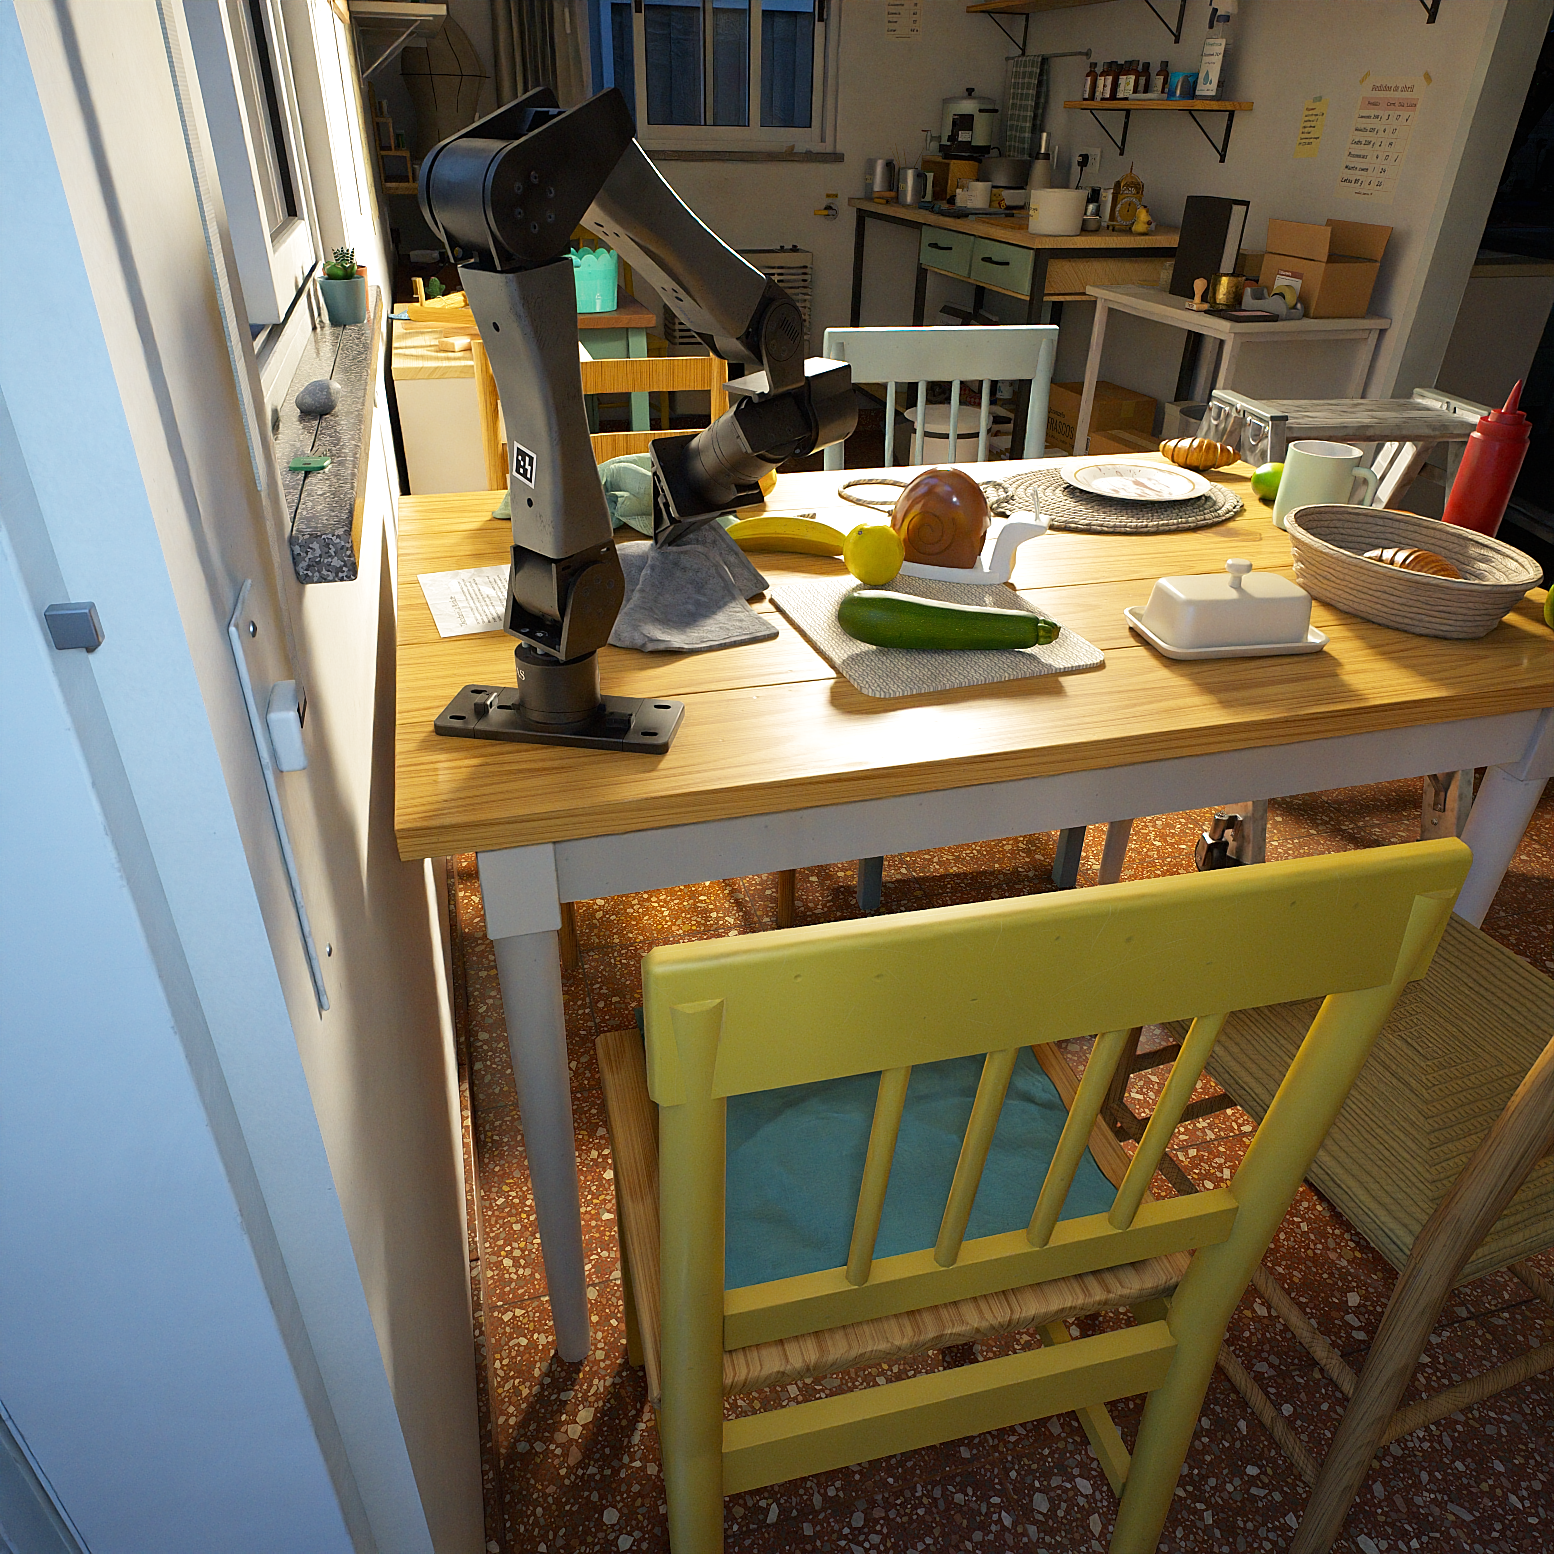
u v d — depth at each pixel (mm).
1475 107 2442
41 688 319
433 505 1393
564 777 834
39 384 311
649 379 1761
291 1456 523
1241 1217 706
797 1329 656
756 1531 1083
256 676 441
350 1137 548
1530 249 3265
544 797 809
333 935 550
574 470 783
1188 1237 707
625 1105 947
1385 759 1091
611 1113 942
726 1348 648
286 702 455
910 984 491
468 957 1805
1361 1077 997
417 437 1945
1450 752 1112
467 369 1908
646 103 4073
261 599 496
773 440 925
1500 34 2374
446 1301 920
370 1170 599
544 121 727
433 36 3289
